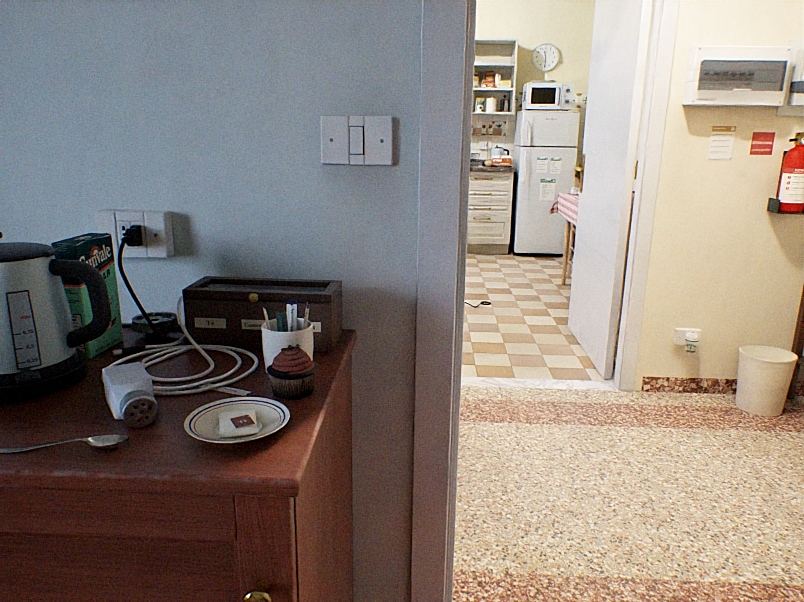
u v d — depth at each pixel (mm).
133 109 1046
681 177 2916
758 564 1923
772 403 2911
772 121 2836
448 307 1101
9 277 778
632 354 3138
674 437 2716
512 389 3192
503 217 6477
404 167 1052
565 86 6177
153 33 1013
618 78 3193
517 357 3643
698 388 3175
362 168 1056
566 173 6285
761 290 3038
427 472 1187
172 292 1126
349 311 1122
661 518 2145
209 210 1085
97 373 894
